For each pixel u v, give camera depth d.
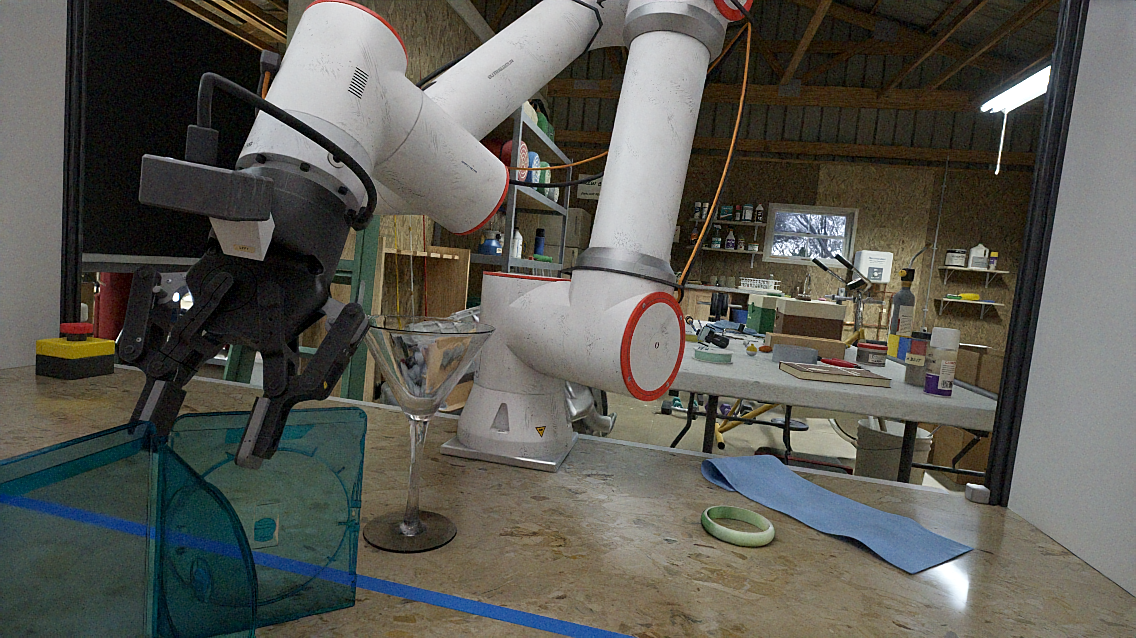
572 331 0.609
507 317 0.678
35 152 0.907
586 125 7.368
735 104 7.001
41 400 0.758
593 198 7.267
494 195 0.496
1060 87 0.661
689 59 0.618
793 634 0.399
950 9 5.900
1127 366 0.537
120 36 2.029
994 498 0.700
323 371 0.335
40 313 0.939
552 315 0.633
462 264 3.217
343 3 0.405
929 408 1.182
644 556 0.490
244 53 2.586
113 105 2.031
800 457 2.075
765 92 6.855
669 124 0.612
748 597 0.441
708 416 1.457
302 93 0.372
